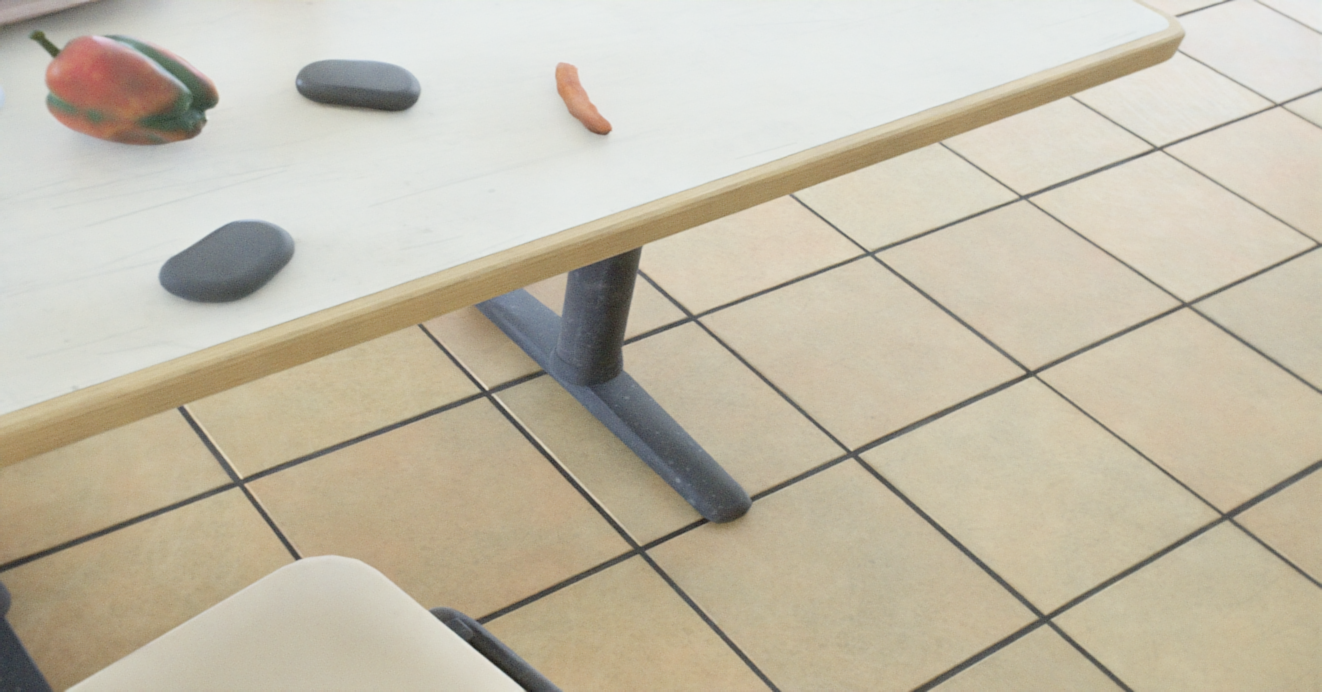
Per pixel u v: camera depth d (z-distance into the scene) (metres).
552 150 0.934
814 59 1.060
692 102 0.996
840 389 1.811
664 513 1.621
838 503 1.662
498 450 1.667
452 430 1.683
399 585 1.505
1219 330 1.988
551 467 1.655
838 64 1.058
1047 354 1.908
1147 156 2.310
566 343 1.673
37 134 0.885
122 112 0.842
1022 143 2.300
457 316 1.836
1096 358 1.913
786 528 1.624
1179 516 1.708
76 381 0.731
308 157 0.898
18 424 0.707
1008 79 1.068
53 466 1.577
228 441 1.632
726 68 1.036
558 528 1.587
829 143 0.977
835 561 1.595
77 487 1.558
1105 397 1.855
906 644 1.520
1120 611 1.587
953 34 1.111
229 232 0.808
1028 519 1.677
